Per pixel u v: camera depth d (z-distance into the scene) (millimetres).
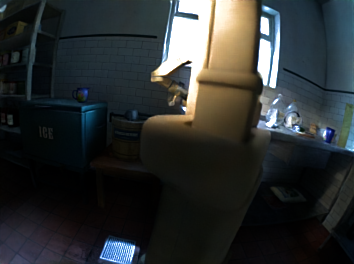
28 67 967
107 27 1218
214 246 298
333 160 1070
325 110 1244
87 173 1633
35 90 1413
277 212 1032
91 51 1289
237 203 241
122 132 1045
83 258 697
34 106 905
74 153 997
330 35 916
